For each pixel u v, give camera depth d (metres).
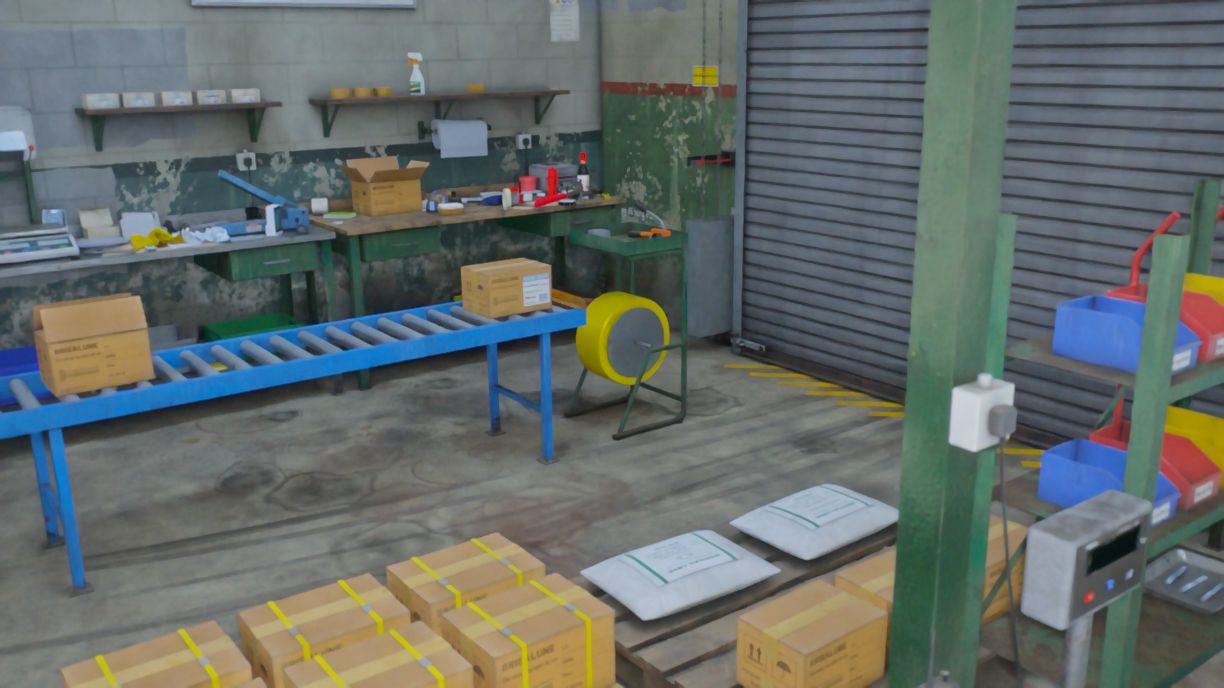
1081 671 1.813
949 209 1.474
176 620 3.262
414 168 5.643
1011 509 3.959
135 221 4.986
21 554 3.705
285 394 5.393
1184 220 3.939
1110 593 1.762
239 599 3.382
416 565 2.503
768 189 5.621
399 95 5.862
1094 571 1.709
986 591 2.864
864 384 5.311
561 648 2.222
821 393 5.298
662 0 6.125
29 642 3.151
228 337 5.150
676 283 6.460
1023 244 4.478
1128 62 3.998
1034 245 4.438
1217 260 3.872
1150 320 1.826
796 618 2.598
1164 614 2.350
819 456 4.491
